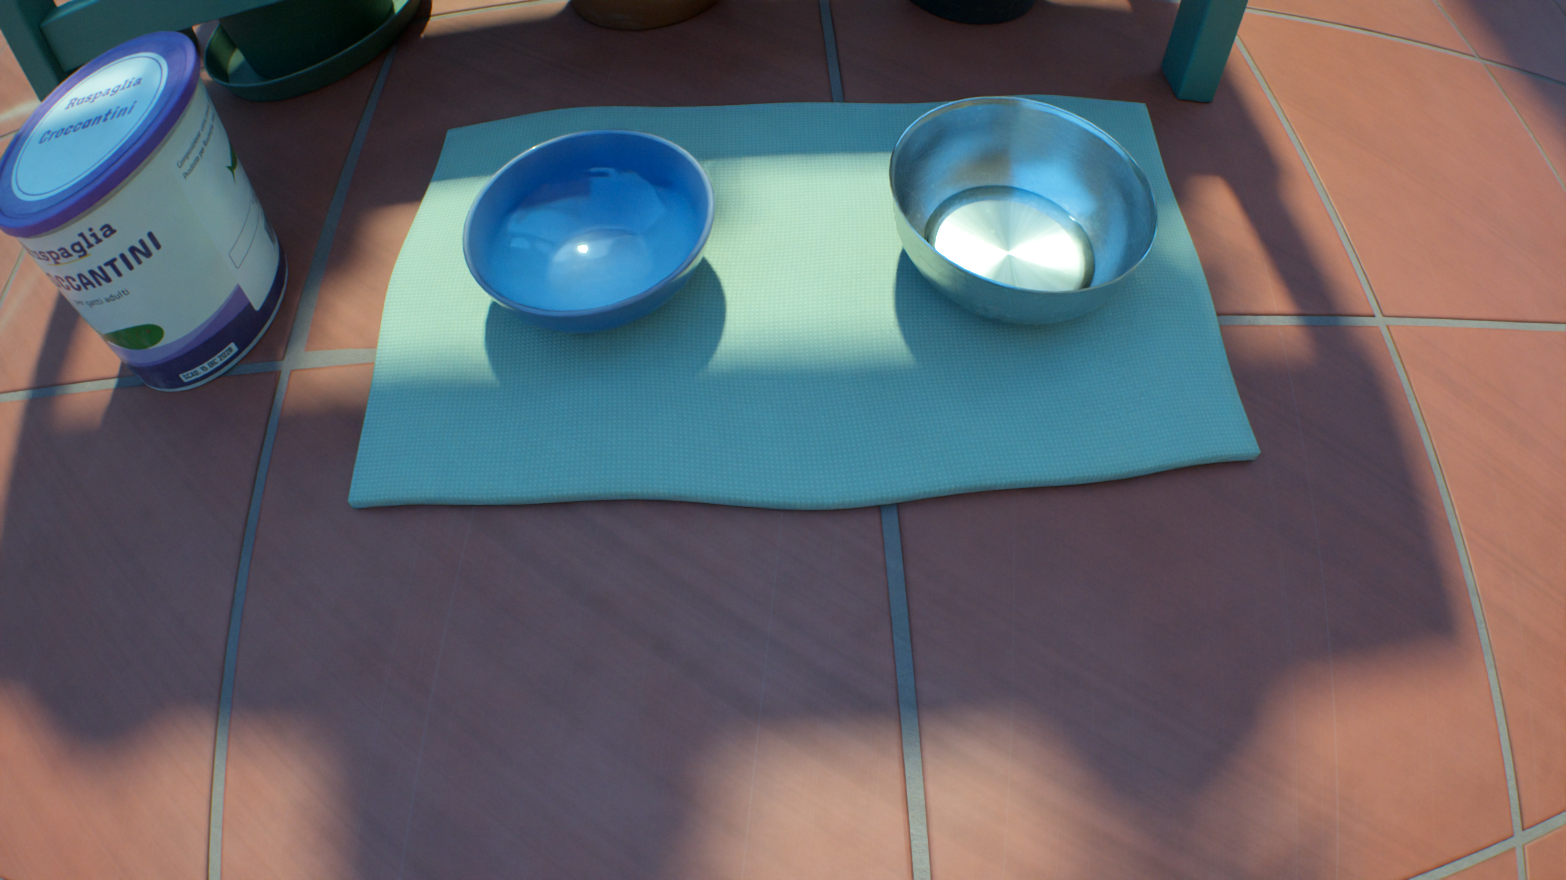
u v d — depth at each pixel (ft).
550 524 1.449
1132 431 1.486
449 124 1.919
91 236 1.174
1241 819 1.200
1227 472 1.486
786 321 1.607
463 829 1.211
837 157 1.797
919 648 1.350
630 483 1.445
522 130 1.846
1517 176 1.925
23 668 1.282
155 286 1.339
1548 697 1.242
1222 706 1.289
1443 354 1.614
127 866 1.126
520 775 1.254
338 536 1.436
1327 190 1.834
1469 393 1.567
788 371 1.556
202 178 1.330
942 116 1.609
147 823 1.169
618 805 1.237
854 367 1.562
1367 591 1.370
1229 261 1.715
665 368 1.562
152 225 1.258
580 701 1.311
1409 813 1.174
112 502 1.460
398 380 1.543
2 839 1.108
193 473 1.492
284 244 1.760
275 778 1.230
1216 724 1.276
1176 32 1.890
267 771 1.235
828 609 1.381
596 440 1.482
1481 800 1.167
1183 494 1.467
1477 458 1.492
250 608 1.368
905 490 1.438
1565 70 2.275
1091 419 1.498
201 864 1.147
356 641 1.348
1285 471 1.485
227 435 1.531
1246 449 1.468
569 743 1.280
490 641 1.354
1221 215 1.777
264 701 1.291
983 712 1.301
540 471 1.455
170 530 1.434
